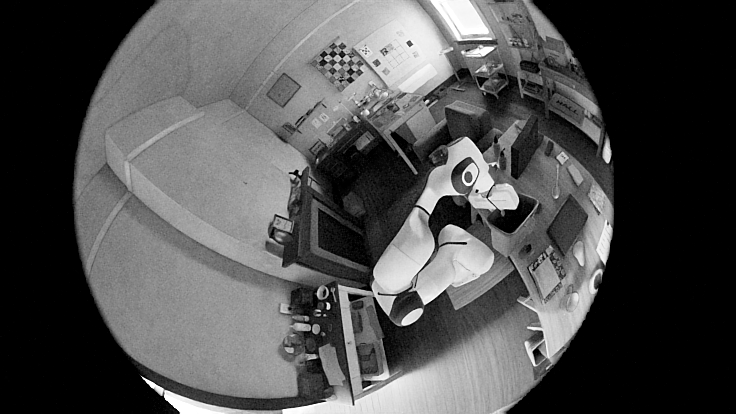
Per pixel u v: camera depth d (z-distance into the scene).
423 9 1.363
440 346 0.791
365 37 1.859
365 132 2.989
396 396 0.620
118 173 0.335
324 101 2.565
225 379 0.322
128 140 0.342
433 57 2.065
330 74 2.239
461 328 0.780
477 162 0.355
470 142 0.357
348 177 3.004
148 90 0.411
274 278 1.170
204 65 0.921
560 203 0.275
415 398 0.513
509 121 1.211
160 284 0.431
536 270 0.279
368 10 1.488
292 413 0.759
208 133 1.070
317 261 1.198
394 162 2.543
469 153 0.357
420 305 0.325
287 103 2.487
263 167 1.463
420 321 1.067
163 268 0.507
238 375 0.405
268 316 0.897
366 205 2.489
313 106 2.597
